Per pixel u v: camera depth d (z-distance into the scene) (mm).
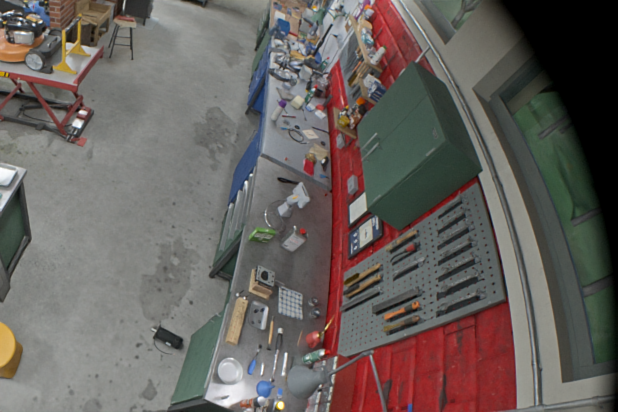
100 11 3732
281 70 2510
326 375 1172
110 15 3908
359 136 1489
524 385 539
